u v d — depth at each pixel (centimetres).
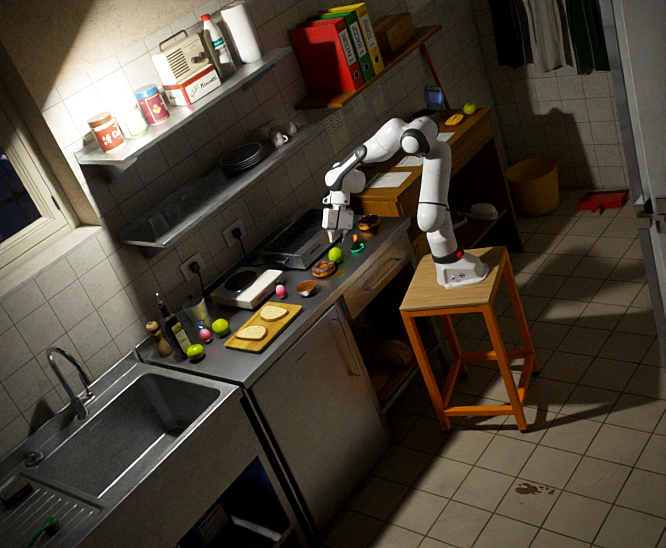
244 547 351.0
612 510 333.2
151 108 336.5
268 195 409.7
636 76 272.1
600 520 331.1
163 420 360.6
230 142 389.3
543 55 506.9
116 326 352.6
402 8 473.1
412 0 478.5
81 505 293.3
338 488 371.6
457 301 354.4
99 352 347.8
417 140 331.0
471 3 520.3
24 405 326.1
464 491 364.8
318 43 402.1
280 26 406.3
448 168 340.9
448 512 358.0
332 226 371.5
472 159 489.0
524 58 514.7
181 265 373.5
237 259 398.5
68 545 277.3
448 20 505.9
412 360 417.3
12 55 311.5
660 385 380.6
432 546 346.1
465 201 510.4
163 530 301.5
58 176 341.4
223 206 389.4
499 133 559.4
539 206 532.2
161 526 300.7
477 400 410.3
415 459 390.3
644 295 436.9
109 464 343.4
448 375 410.7
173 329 342.9
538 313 452.6
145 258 360.2
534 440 376.5
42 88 320.7
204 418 310.4
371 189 425.4
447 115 474.3
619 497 337.2
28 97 319.8
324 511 366.0
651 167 287.0
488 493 359.6
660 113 274.5
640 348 404.7
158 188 362.0
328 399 361.5
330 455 365.7
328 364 359.5
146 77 353.2
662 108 273.2
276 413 338.7
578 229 509.3
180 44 344.2
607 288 451.7
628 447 356.7
